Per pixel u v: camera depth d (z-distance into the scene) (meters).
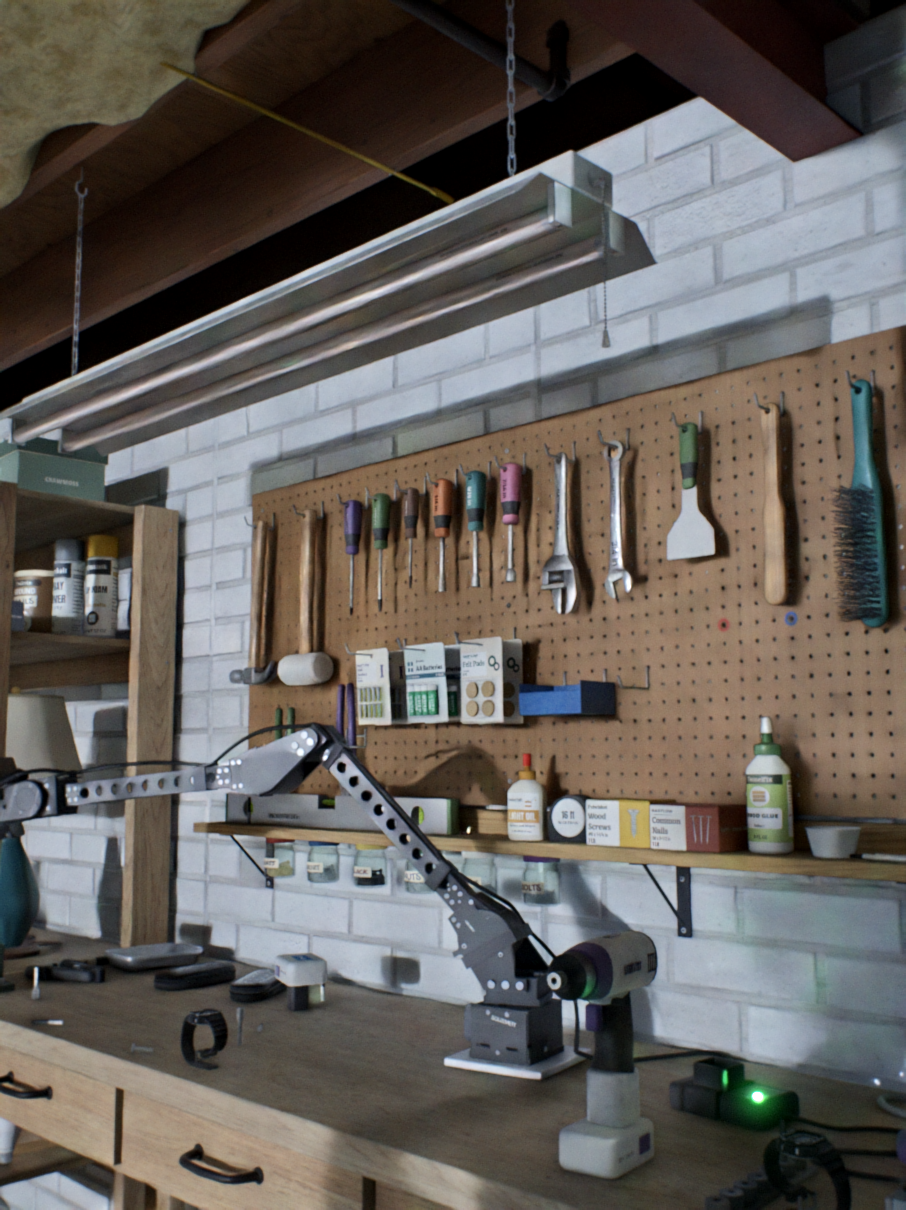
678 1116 1.327
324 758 1.690
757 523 1.620
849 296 1.583
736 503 1.646
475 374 2.060
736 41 1.378
